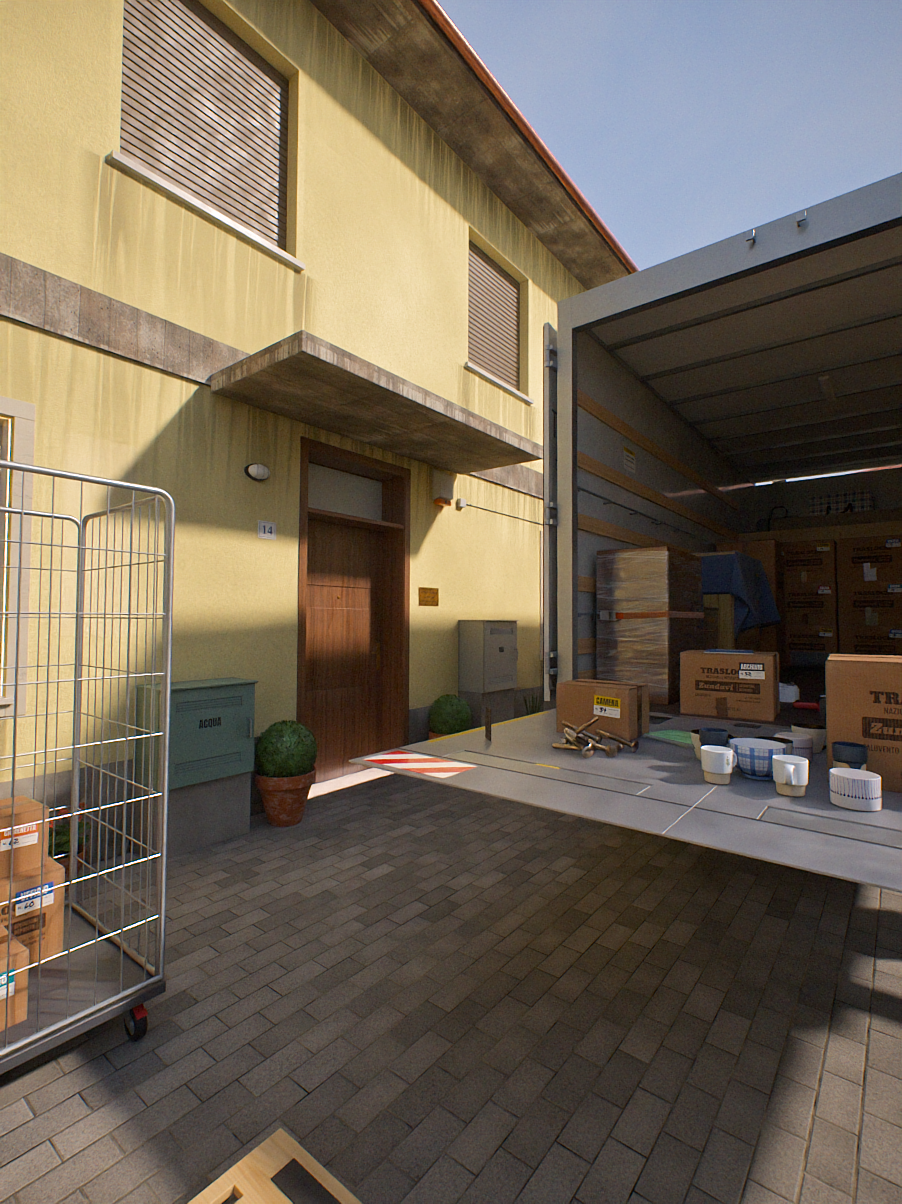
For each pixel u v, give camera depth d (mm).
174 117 3605
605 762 1839
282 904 2635
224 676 3670
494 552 6123
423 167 5310
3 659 2803
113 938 2027
